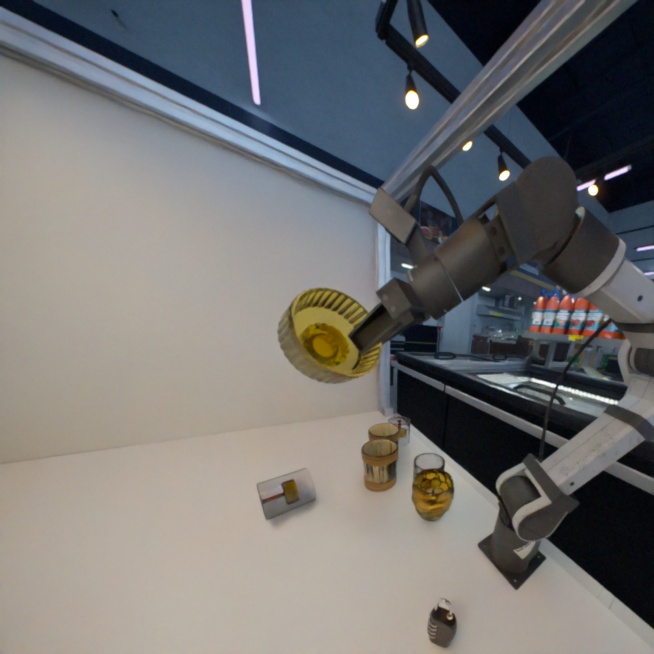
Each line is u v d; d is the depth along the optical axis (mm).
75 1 2538
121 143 417
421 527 417
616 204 10111
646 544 704
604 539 805
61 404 473
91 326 463
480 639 274
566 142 7460
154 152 440
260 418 697
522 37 273
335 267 681
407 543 384
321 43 3687
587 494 832
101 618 256
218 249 530
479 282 215
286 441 643
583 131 7421
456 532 415
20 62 347
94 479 441
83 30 2591
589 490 824
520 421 981
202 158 475
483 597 318
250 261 569
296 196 579
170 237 484
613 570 794
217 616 268
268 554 342
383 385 873
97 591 278
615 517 766
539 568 367
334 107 4021
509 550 337
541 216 176
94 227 429
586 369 2052
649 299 225
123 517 373
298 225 600
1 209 374
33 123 367
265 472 512
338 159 4251
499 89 310
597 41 5190
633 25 4869
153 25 2838
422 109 4805
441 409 1583
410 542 386
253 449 590
